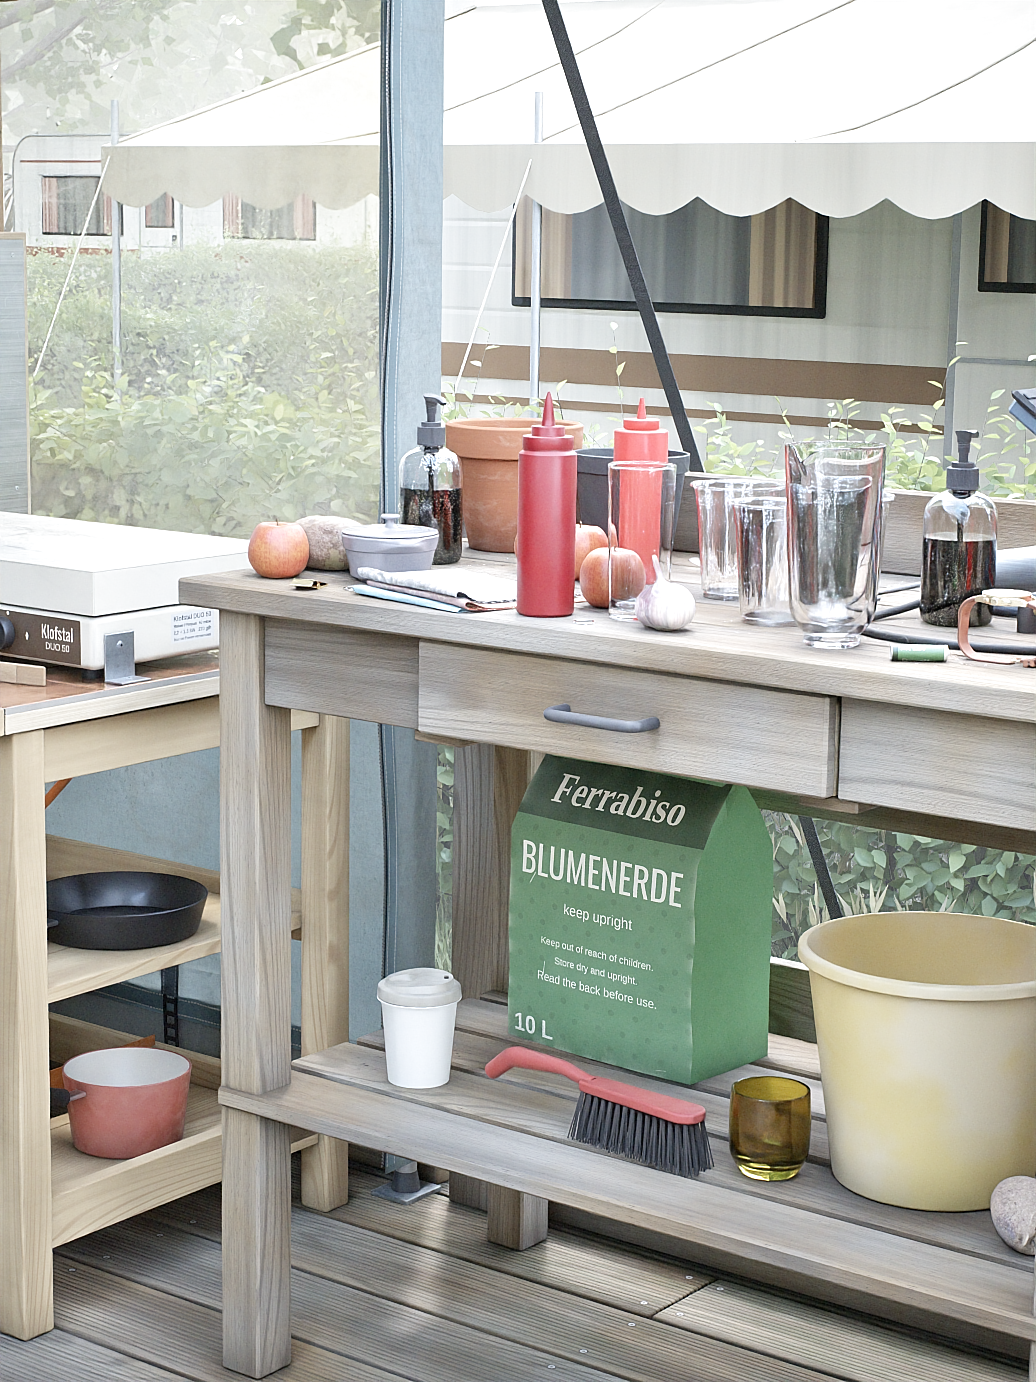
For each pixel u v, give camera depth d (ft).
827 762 7.552
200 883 10.637
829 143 21.157
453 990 9.216
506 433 9.570
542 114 22.911
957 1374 9.474
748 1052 9.555
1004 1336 9.599
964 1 26.048
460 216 30.816
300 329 53.829
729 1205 8.187
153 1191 10.119
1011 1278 7.654
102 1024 12.345
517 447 9.579
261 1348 9.322
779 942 19.294
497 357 30.738
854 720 7.527
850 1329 9.844
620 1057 9.499
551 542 8.144
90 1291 10.091
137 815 12.039
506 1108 9.045
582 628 7.995
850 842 17.766
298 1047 11.568
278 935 9.130
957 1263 7.758
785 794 9.865
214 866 11.781
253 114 26.795
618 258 29.427
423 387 10.509
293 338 53.679
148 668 9.984
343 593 8.654
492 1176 8.504
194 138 25.816
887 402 27.703
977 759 7.304
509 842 10.282
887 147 20.848
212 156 25.208
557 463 8.105
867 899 17.756
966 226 26.795
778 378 28.470
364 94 27.219
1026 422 8.270
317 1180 10.906
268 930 9.085
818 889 17.886
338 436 22.488
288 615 8.676
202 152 25.283
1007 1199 7.840
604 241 29.511
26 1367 9.423
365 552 8.839
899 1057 8.021
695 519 9.782
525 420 10.034
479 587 8.519
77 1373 9.380
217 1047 11.889
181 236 97.603
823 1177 8.438
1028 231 26.319
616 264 29.454
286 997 9.202
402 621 8.381
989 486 18.624
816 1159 8.622
